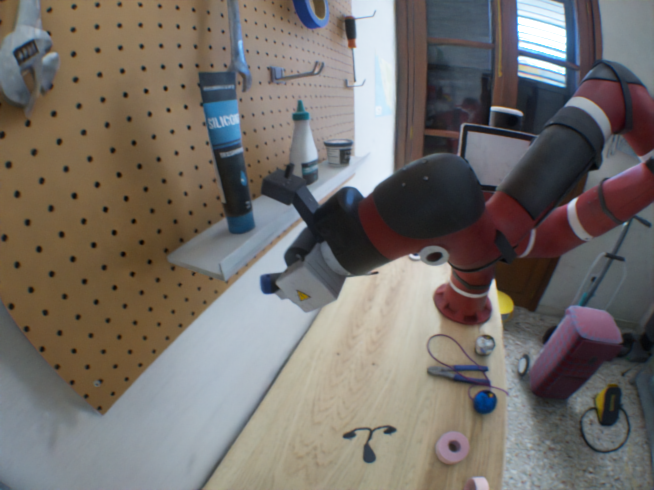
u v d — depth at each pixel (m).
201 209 0.314
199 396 0.380
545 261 1.612
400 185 0.249
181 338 0.337
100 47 0.132
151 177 0.235
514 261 1.743
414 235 0.251
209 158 0.307
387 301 0.843
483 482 0.311
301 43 0.420
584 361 0.871
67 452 0.148
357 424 0.506
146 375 0.278
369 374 0.617
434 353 0.654
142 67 0.182
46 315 0.143
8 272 0.107
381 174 1.388
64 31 0.091
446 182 0.223
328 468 0.422
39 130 0.112
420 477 0.387
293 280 0.319
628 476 0.461
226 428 0.459
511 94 1.199
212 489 0.366
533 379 1.181
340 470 0.418
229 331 0.442
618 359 1.200
